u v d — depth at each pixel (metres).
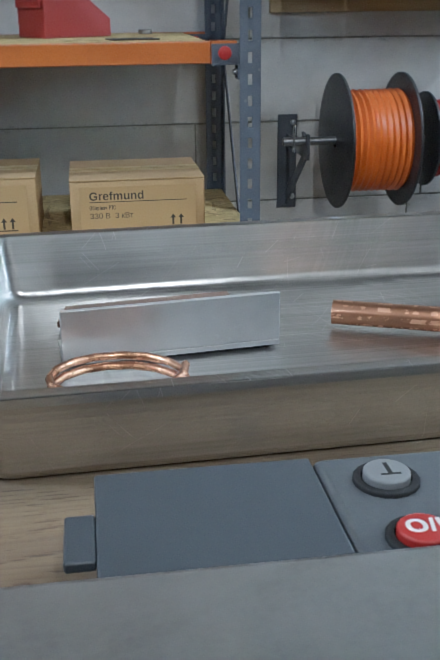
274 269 0.561
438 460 0.290
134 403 0.330
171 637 0.185
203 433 0.342
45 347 0.463
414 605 0.194
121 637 0.185
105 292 0.543
